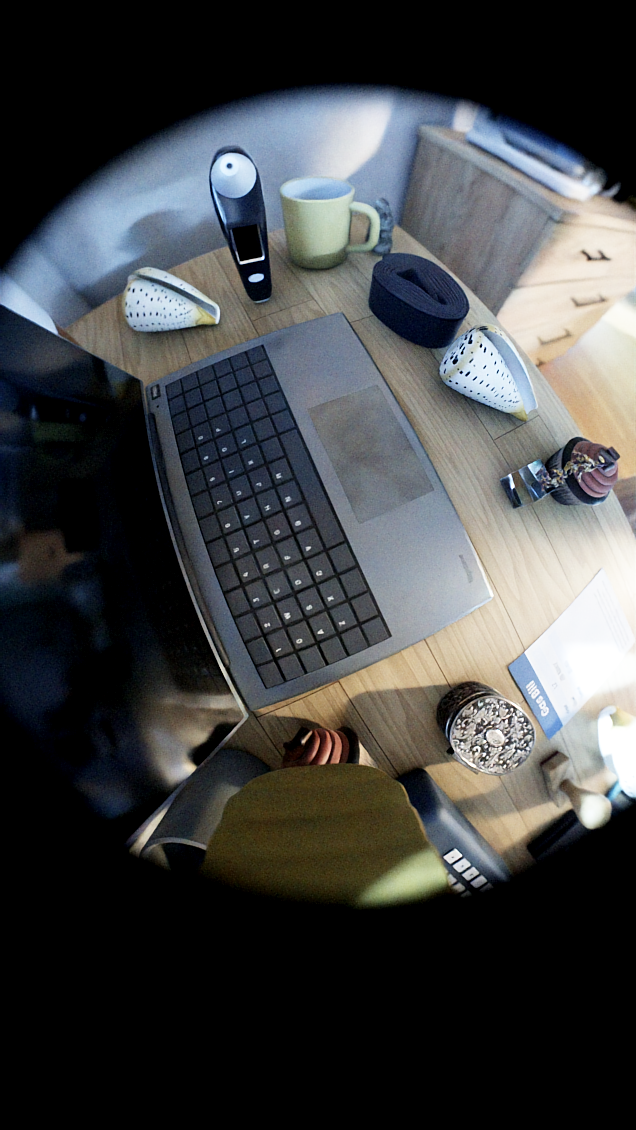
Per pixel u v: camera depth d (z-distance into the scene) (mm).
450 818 125
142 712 101
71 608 95
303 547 198
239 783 136
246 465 209
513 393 218
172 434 213
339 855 62
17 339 99
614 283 567
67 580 99
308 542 199
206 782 129
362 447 219
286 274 280
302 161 366
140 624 128
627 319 1364
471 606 196
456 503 228
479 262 478
